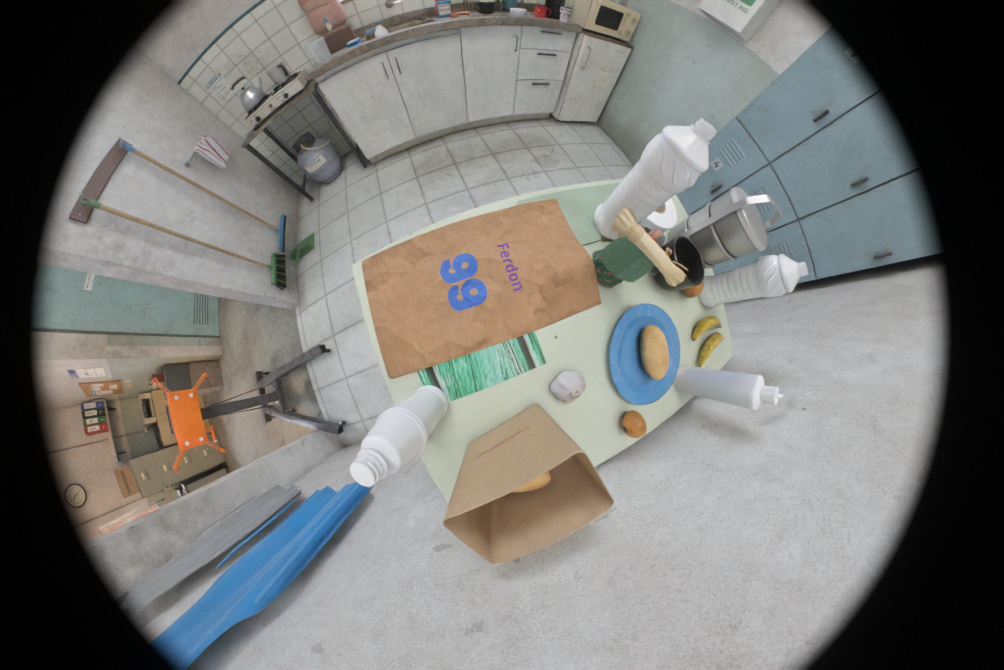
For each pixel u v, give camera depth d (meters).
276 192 0.836
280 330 1.056
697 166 0.104
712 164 0.423
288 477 0.554
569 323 0.317
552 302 0.308
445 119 0.942
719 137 0.298
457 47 0.424
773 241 0.302
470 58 0.513
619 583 0.097
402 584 0.158
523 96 0.864
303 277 1.073
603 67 0.537
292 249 1.049
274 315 1.060
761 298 0.462
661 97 0.503
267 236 0.791
